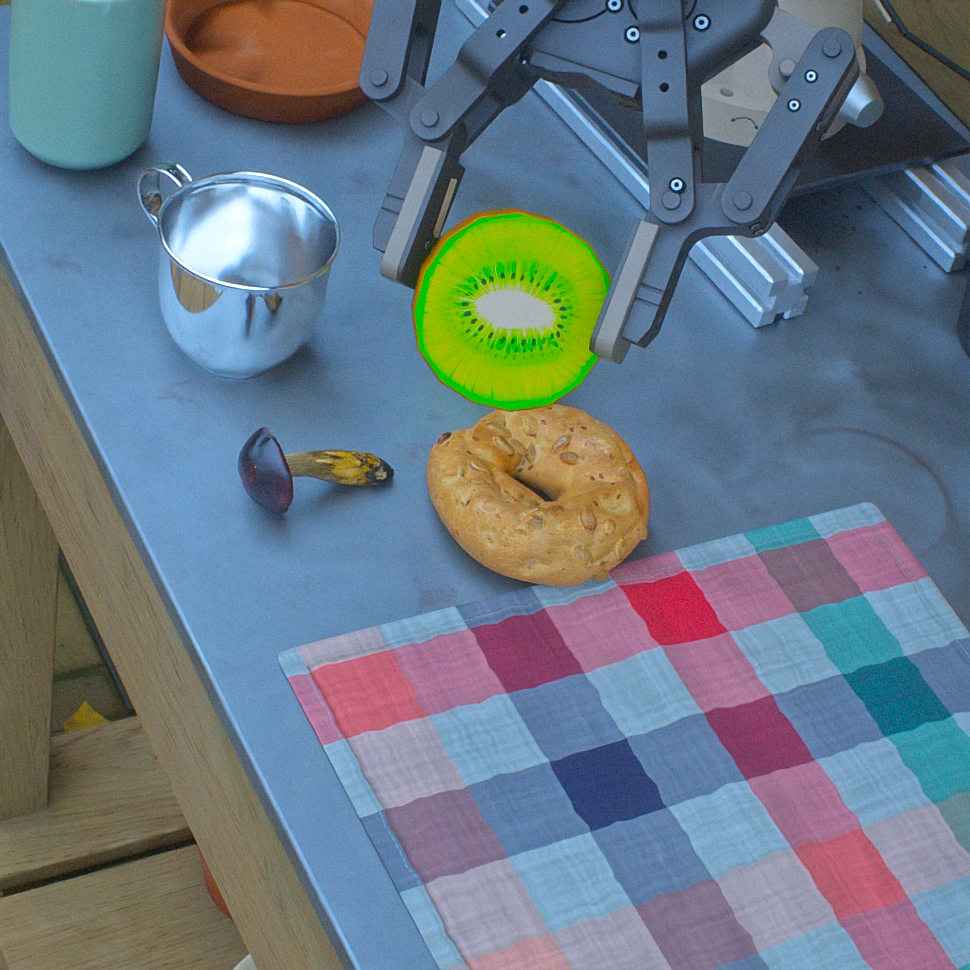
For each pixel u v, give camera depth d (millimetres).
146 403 901
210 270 940
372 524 877
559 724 820
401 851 767
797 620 880
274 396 918
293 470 862
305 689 809
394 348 952
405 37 599
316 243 920
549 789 798
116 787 1483
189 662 834
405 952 741
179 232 914
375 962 736
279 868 815
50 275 945
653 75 579
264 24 1093
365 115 1067
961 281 1064
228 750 813
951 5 1148
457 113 595
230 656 817
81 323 927
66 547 998
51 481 997
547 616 856
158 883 1436
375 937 743
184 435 892
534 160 1067
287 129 1048
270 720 799
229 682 808
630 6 587
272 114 1042
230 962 1404
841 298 1036
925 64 1179
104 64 941
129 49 942
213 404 908
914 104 1101
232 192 918
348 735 798
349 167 1036
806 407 976
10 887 1428
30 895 1409
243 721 797
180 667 874
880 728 847
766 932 770
